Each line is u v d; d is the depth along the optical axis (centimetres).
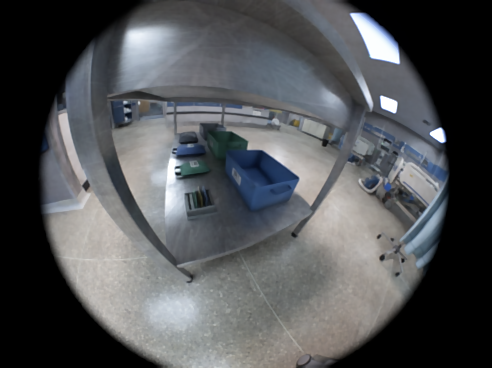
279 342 19.8
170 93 26.8
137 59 6.0
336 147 499.3
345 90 22.7
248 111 380.9
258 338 22.4
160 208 75.1
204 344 17.4
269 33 9.6
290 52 12.5
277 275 50.7
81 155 5.4
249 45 10.3
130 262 38.1
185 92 27.3
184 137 111.6
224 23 7.1
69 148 33.0
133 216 13.4
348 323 18.5
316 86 18.5
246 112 380.2
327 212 97.0
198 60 9.6
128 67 6.0
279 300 38.9
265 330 25.9
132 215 13.2
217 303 35.8
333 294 37.2
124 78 6.5
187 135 114.9
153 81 8.8
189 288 39.1
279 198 57.2
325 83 18.8
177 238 36.5
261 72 13.6
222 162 90.4
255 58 11.9
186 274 36.2
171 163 78.8
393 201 100.4
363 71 125.3
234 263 54.9
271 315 32.4
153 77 8.5
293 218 53.2
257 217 51.5
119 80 6.3
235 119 379.2
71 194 35.5
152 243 17.8
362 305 24.3
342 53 9.4
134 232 14.2
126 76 6.5
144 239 16.0
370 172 276.7
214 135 115.7
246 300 38.7
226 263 54.2
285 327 26.4
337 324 20.8
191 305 32.3
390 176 115.1
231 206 54.8
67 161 30.4
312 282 45.9
